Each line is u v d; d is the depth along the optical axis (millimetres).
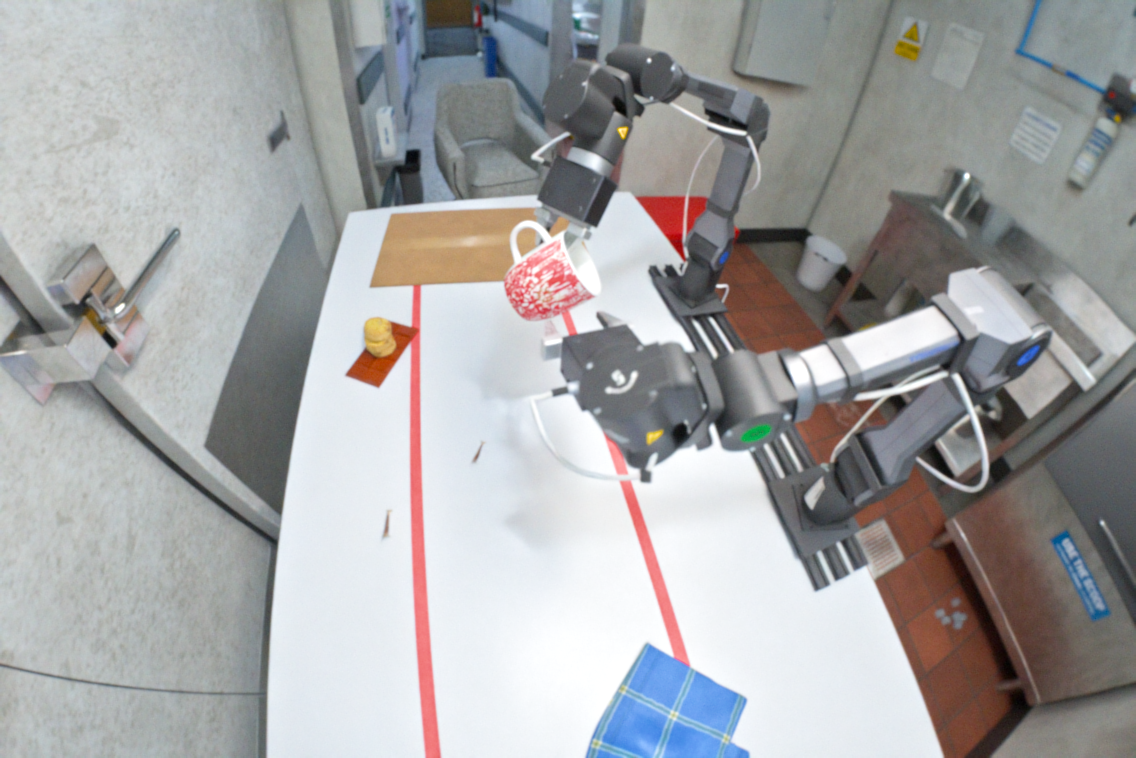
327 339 788
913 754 246
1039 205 918
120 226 460
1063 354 667
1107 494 424
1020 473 741
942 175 1381
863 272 1583
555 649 423
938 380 306
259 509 788
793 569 468
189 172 640
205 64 657
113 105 419
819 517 475
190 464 612
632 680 389
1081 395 781
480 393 702
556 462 611
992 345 195
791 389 246
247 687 622
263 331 940
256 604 768
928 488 1217
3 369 294
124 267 470
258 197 947
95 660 313
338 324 818
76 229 373
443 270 937
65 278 331
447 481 587
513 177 1772
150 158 522
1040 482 638
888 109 1604
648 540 520
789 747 302
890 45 1460
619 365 263
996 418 1025
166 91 543
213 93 702
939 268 1163
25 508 290
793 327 1915
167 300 575
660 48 1564
